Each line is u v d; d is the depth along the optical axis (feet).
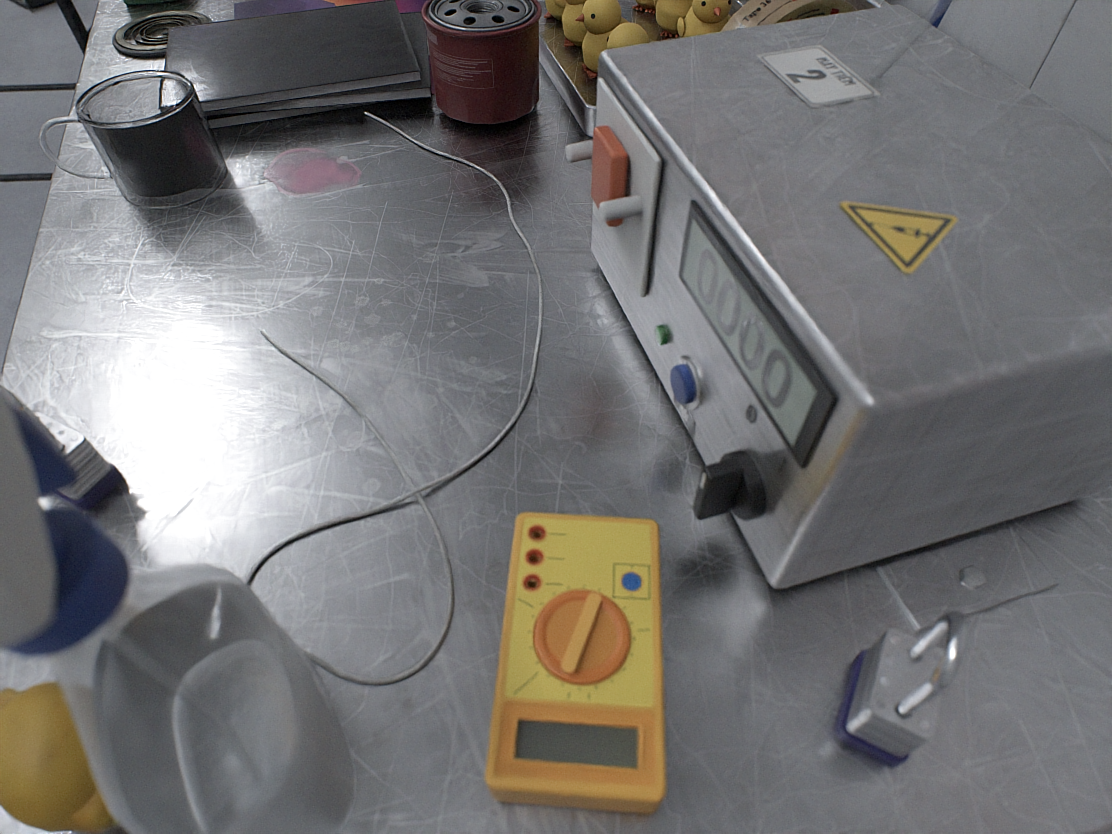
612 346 1.502
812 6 1.589
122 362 1.494
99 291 1.639
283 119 2.121
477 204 1.833
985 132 1.098
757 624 1.113
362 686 1.062
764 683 1.056
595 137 1.264
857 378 0.786
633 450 1.330
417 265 1.681
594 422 1.373
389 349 1.507
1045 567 1.153
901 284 0.878
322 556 1.200
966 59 1.251
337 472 1.308
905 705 0.882
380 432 1.366
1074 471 1.092
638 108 1.185
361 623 1.124
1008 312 0.844
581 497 1.266
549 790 0.888
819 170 1.039
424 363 1.479
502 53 1.891
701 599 1.141
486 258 1.694
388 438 1.356
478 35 1.835
